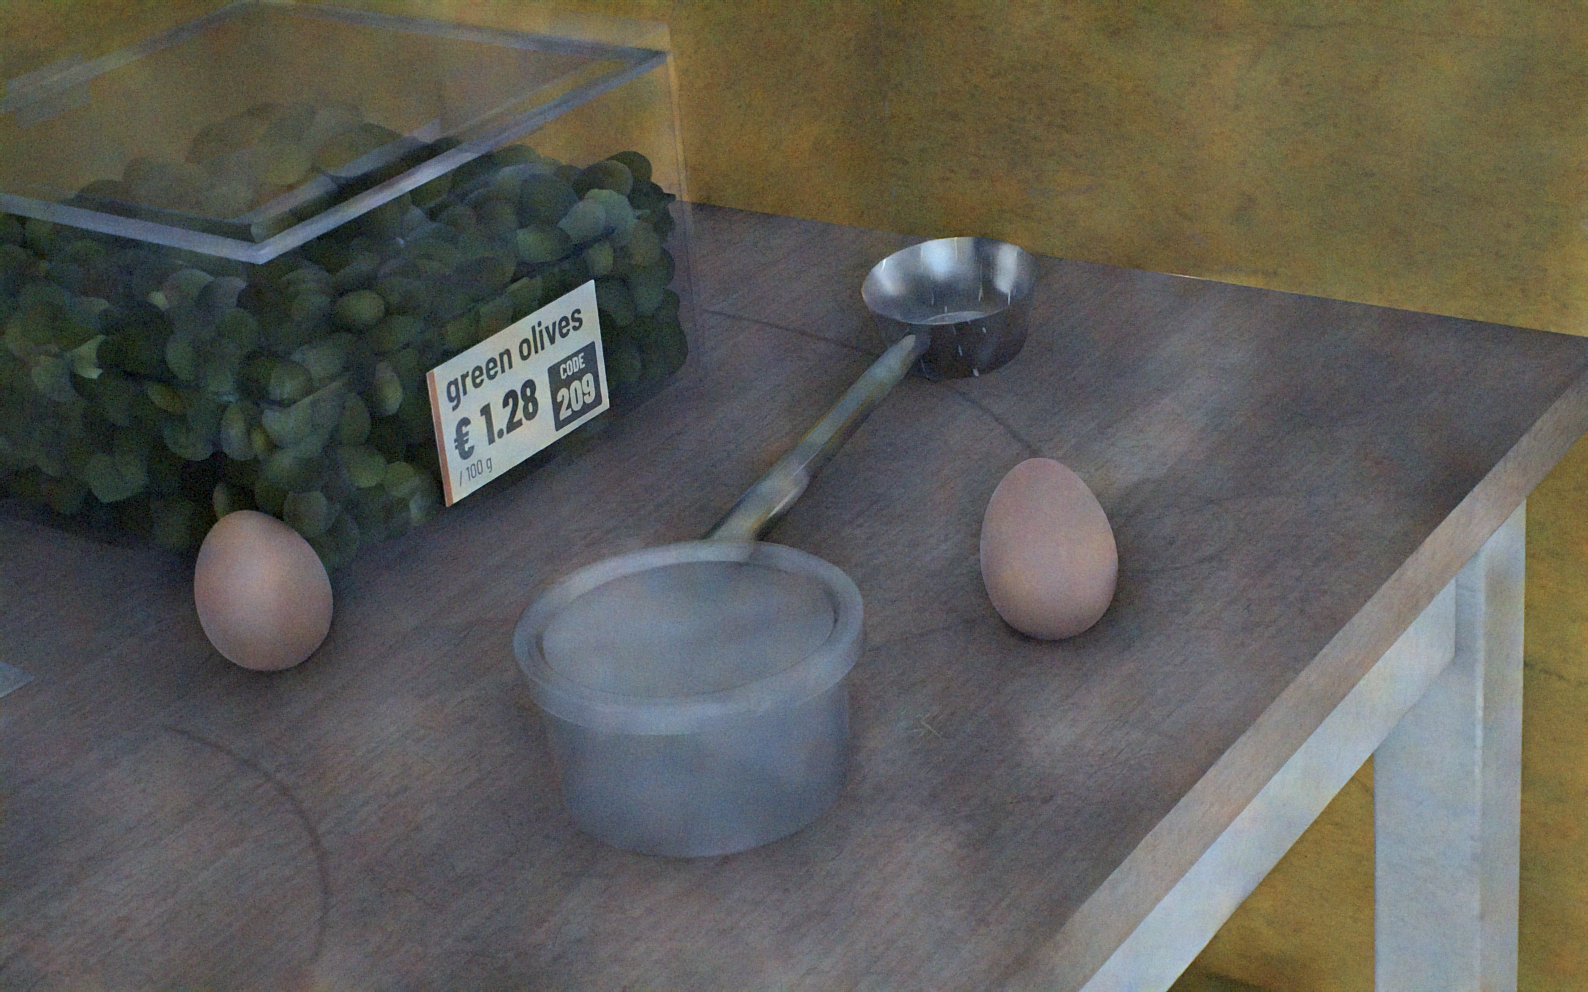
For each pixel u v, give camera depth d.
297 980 0.817
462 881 0.854
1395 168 1.609
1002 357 1.133
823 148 1.728
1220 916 0.987
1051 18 1.690
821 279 1.239
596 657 0.966
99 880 0.872
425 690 0.957
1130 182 1.705
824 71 1.715
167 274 1.057
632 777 0.897
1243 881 0.998
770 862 0.849
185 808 0.904
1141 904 0.847
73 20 1.238
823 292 1.226
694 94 1.613
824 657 0.952
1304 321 1.156
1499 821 1.179
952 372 1.131
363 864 0.867
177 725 0.951
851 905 0.826
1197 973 1.919
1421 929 1.196
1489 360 1.108
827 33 1.711
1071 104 1.706
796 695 0.932
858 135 1.757
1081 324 1.173
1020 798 0.867
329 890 0.856
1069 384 1.123
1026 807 0.862
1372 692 1.068
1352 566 0.975
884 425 1.105
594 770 0.903
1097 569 0.928
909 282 1.168
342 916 0.844
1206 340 1.148
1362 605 0.953
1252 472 1.043
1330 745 1.043
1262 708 0.901
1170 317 1.171
